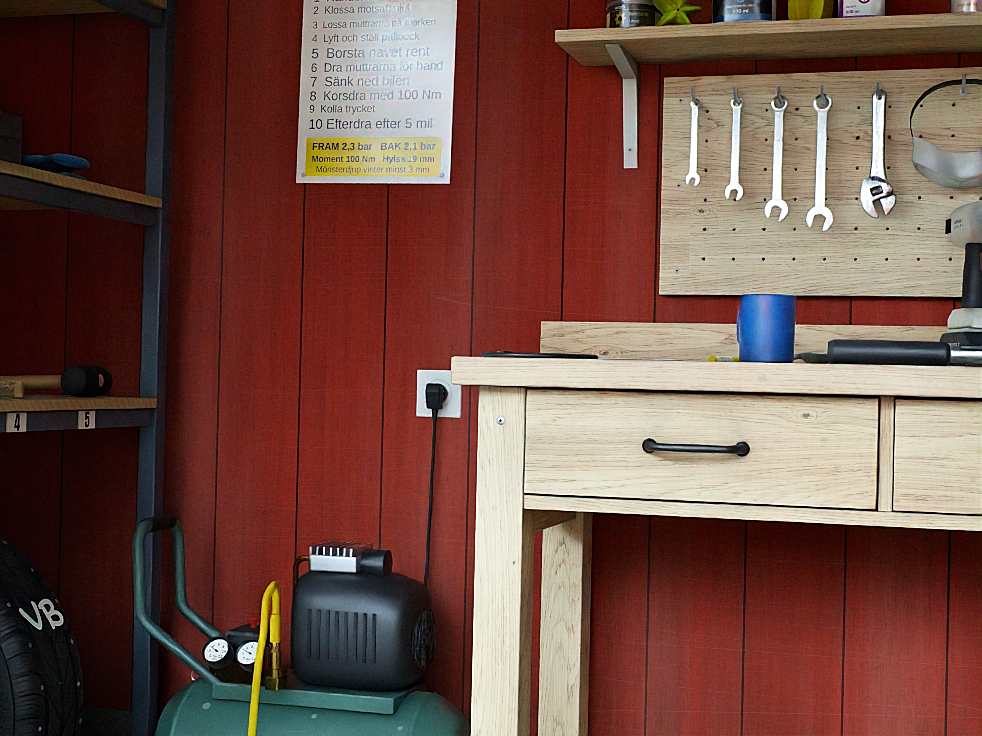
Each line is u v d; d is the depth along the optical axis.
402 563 2.781
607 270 2.682
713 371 2.079
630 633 2.659
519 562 2.193
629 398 2.147
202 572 2.895
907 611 2.528
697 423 2.119
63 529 2.982
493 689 2.201
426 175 2.779
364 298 2.811
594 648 2.677
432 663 2.761
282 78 2.866
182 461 2.911
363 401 2.808
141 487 2.784
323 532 2.826
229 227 2.891
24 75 3.024
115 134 2.964
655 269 2.660
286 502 2.848
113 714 2.946
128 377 2.947
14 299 3.022
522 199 2.729
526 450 2.188
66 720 2.349
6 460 3.021
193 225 2.913
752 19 2.491
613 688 2.666
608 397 2.155
